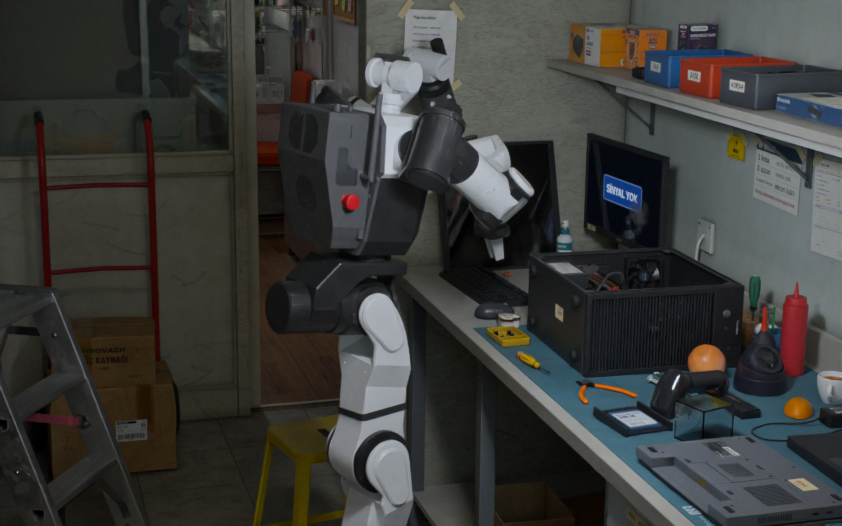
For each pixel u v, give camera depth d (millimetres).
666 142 3992
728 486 2479
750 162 3546
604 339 3158
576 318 3178
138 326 4860
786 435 2817
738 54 3513
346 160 3006
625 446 2743
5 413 3799
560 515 3875
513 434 4367
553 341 3332
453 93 4079
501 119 4136
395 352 3201
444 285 3928
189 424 5334
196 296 5301
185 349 5334
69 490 3965
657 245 3777
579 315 3159
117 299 5223
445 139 2938
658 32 3776
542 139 4184
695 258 3783
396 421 3272
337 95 3281
